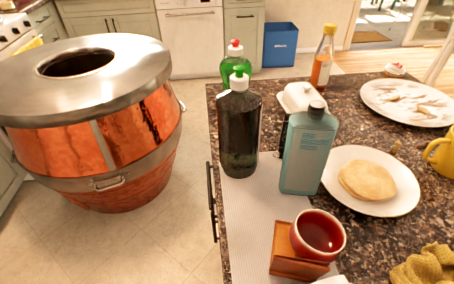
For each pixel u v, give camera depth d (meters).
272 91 0.847
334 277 0.322
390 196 0.497
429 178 0.556
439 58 2.508
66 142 1.067
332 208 0.505
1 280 1.286
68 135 1.054
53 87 1.056
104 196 1.323
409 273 0.387
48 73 1.307
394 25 4.197
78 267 1.332
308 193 0.517
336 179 0.554
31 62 1.251
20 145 1.118
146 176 1.359
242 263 0.424
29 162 1.153
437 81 2.754
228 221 0.484
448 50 2.275
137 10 2.295
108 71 1.152
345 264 0.422
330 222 0.428
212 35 2.513
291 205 0.508
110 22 2.330
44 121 0.945
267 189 0.539
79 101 0.984
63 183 1.174
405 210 0.473
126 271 1.315
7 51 1.529
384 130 0.684
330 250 0.418
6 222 1.541
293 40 2.851
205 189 1.710
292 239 0.402
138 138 1.201
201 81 2.838
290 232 0.412
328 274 0.407
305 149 0.441
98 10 2.263
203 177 1.790
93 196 1.303
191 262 1.346
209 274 1.298
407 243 0.447
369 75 0.922
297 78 0.912
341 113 0.747
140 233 1.476
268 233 0.464
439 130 0.680
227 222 0.482
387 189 0.506
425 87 0.813
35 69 1.178
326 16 3.096
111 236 1.464
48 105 0.967
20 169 1.645
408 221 0.479
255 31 2.547
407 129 0.686
